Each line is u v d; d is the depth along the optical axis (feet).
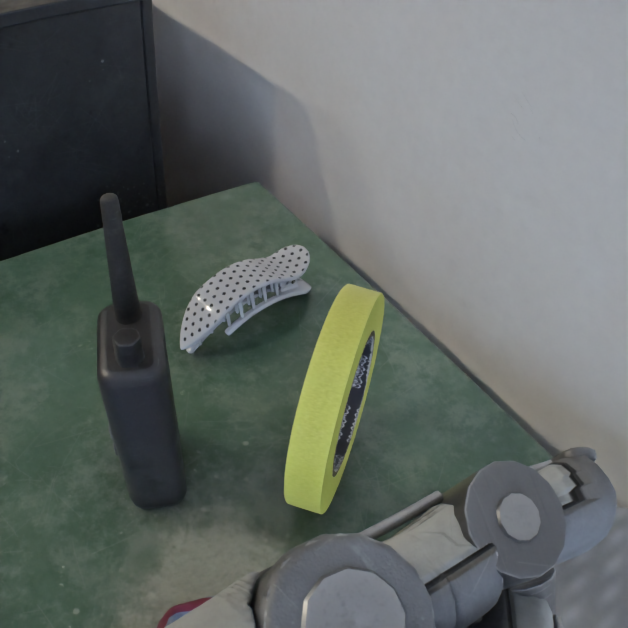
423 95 1.696
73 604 1.046
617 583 1.047
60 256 1.770
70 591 1.064
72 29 1.837
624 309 1.373
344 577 0.244
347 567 0.247
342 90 1.995
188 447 1.323
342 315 1.035
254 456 1.317
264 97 2.428
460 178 1.690
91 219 2.285
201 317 1.467
